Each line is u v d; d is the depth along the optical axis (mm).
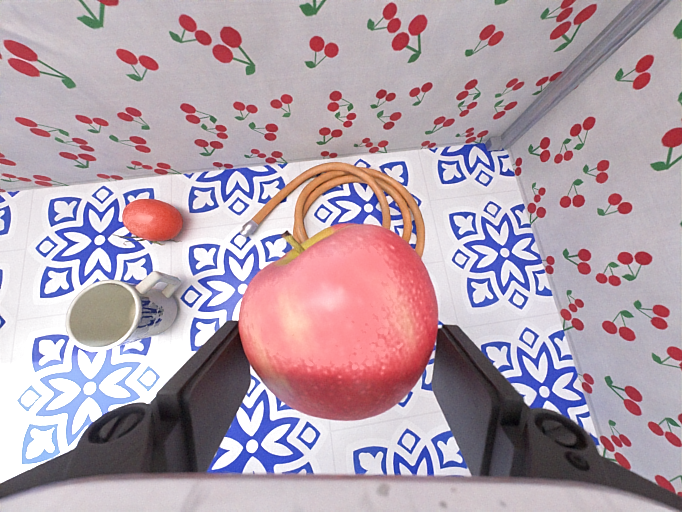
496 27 249
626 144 276
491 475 65
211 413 72
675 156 240
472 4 225
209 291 372
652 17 242
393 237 86
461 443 77
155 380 343
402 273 77
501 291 393
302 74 268
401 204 403
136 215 321
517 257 406
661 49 240
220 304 369
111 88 253
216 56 237
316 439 337
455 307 384
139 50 223
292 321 67
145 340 354
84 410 332
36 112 267
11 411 328
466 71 295
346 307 66
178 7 197
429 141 422
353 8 215
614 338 314
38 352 344
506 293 392
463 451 76
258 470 326
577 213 340
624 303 298
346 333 66
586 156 319
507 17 241
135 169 382
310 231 400
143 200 336
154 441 56
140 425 53
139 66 236
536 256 408
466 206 422
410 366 76
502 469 61
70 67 228
